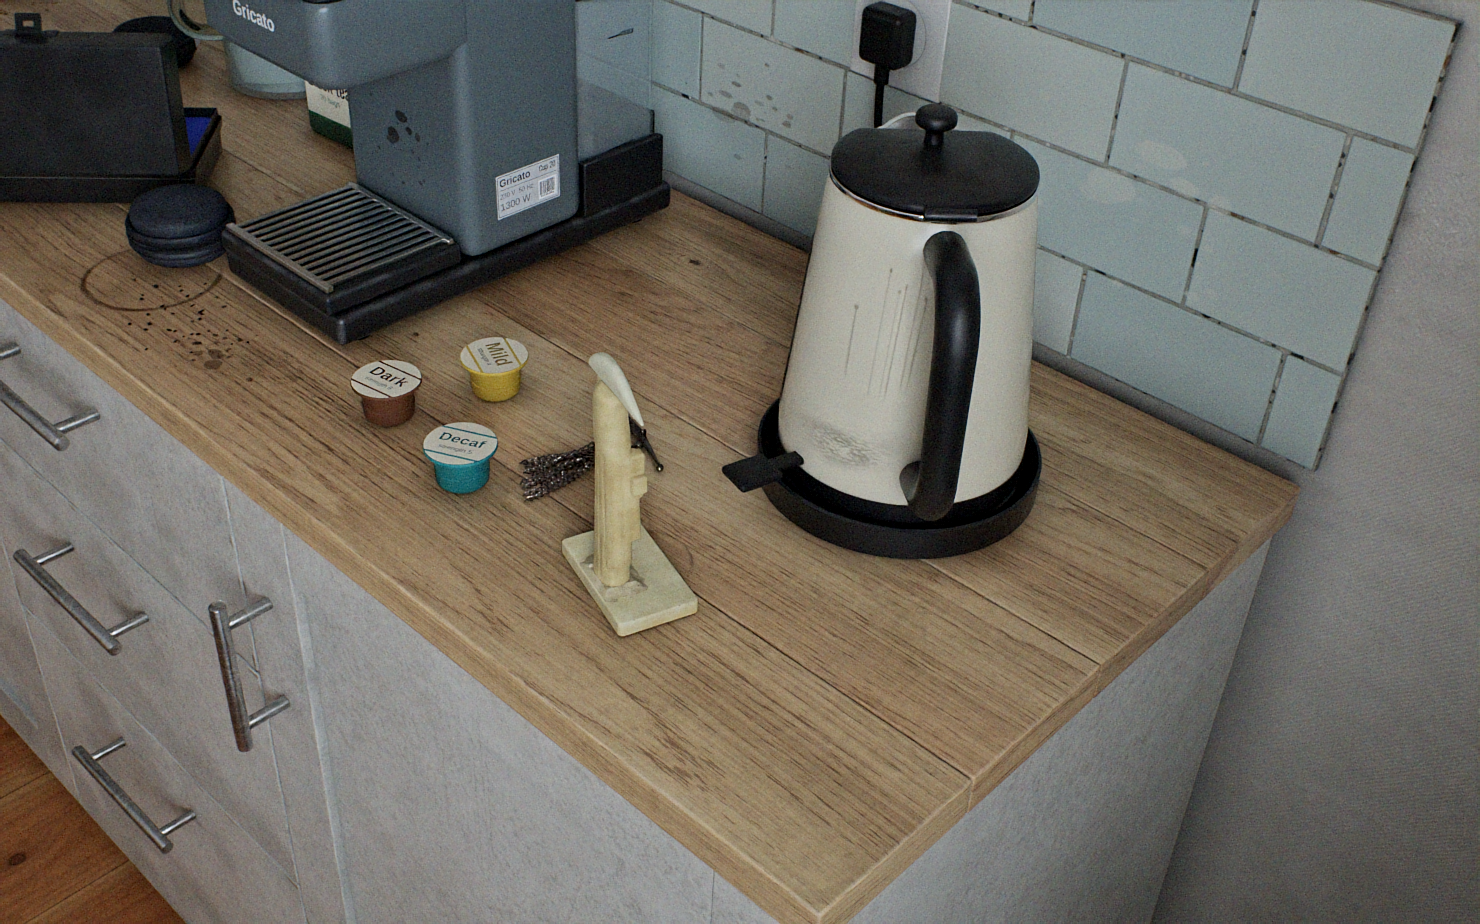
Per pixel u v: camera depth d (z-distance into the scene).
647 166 1.224
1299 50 0.893
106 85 1.164
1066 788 0.930
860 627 0.869
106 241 1.199
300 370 1.061
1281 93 0.911
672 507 0.952
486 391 1.030
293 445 0.990
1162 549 0.937
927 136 0.867
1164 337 1.039
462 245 1.128
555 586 0.888
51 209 1.239
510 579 0.891
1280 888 1.177
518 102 1.094
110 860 1.799
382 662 0.998
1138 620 0.883
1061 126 1.028
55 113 1.172
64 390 1.200
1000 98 1.054
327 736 1.124
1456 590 0.971
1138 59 0.970
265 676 1.142
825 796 0.766
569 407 1.037
